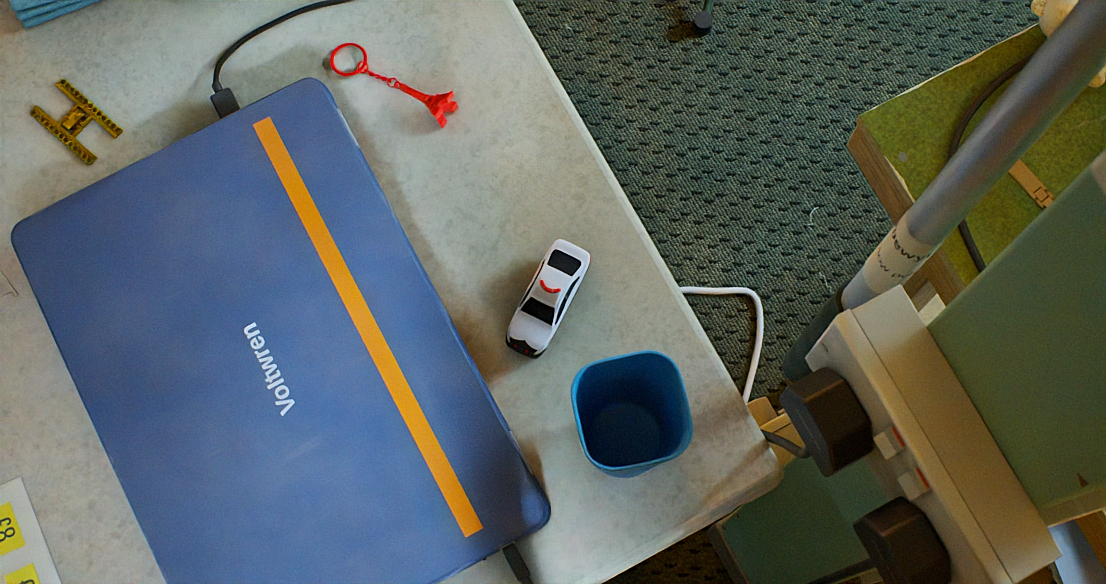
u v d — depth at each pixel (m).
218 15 0.997
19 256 0.931
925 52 1.791
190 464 0.898
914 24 1.800
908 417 0.672
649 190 1.745
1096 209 0.481
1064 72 0.487
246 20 0.996
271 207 0.939
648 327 0.943
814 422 0.707
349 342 0.917
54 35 0.994
